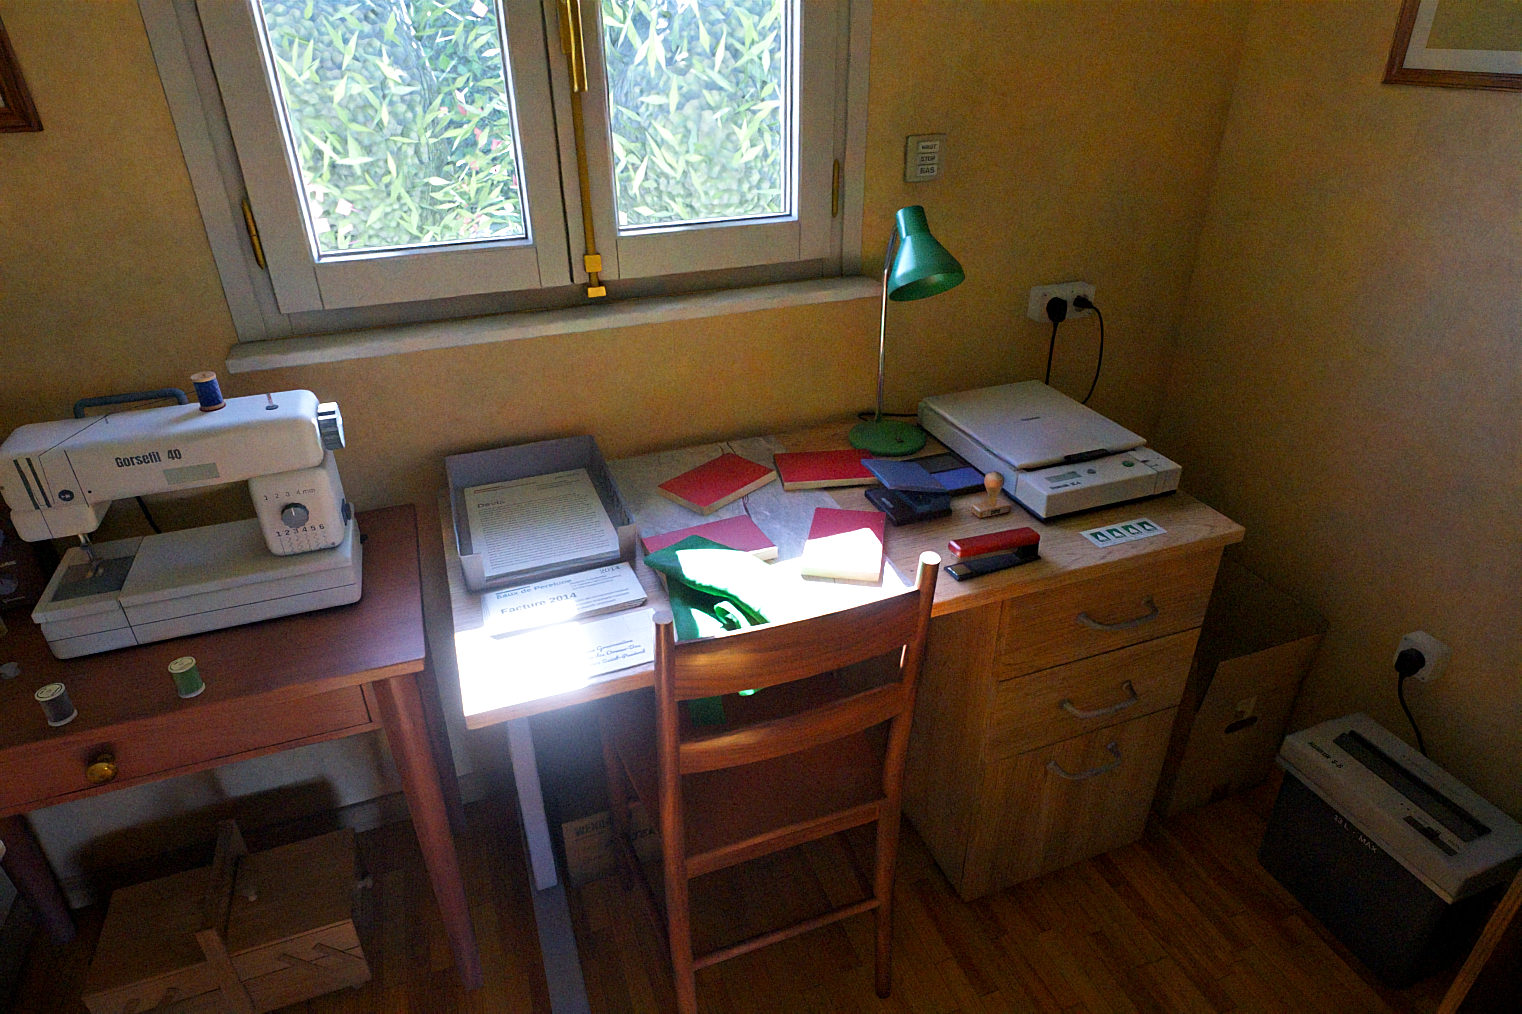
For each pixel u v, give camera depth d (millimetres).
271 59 1236
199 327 1349
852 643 1103
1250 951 1606
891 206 1656
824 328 1722
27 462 1085
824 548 1347
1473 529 1520
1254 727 1821
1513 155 1369
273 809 1773
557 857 1758
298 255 1337
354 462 1522
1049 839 1666
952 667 1542
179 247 1295
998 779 1525
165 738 1154
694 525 1443
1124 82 1710
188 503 1458
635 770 1386
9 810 1126
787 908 1692
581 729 1956
